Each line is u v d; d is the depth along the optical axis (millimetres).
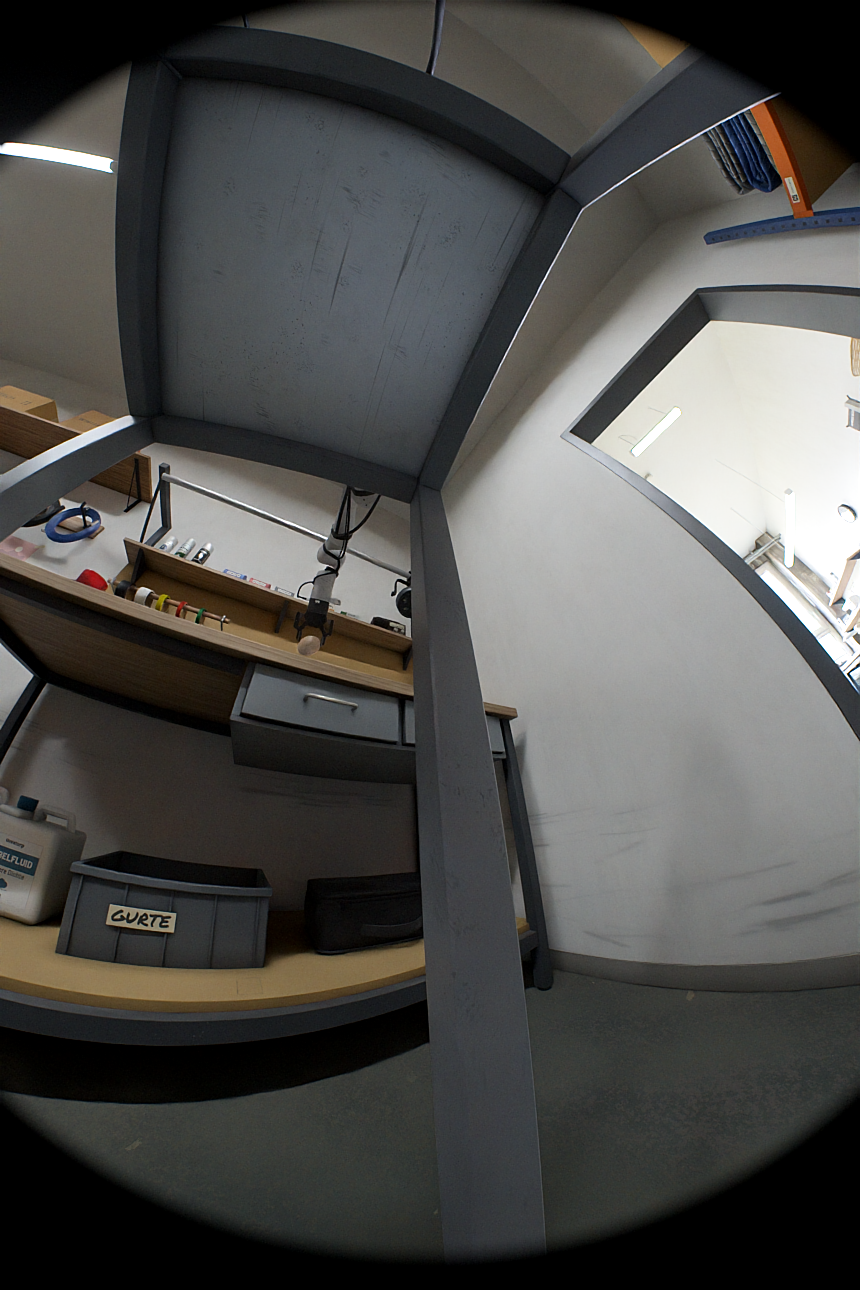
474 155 80
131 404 178
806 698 336
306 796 997
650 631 705
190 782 780
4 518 88
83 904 226
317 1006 265
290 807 937
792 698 361
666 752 566
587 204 91
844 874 171
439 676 142
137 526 1131
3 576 290
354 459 286
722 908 316
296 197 97
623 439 2150
